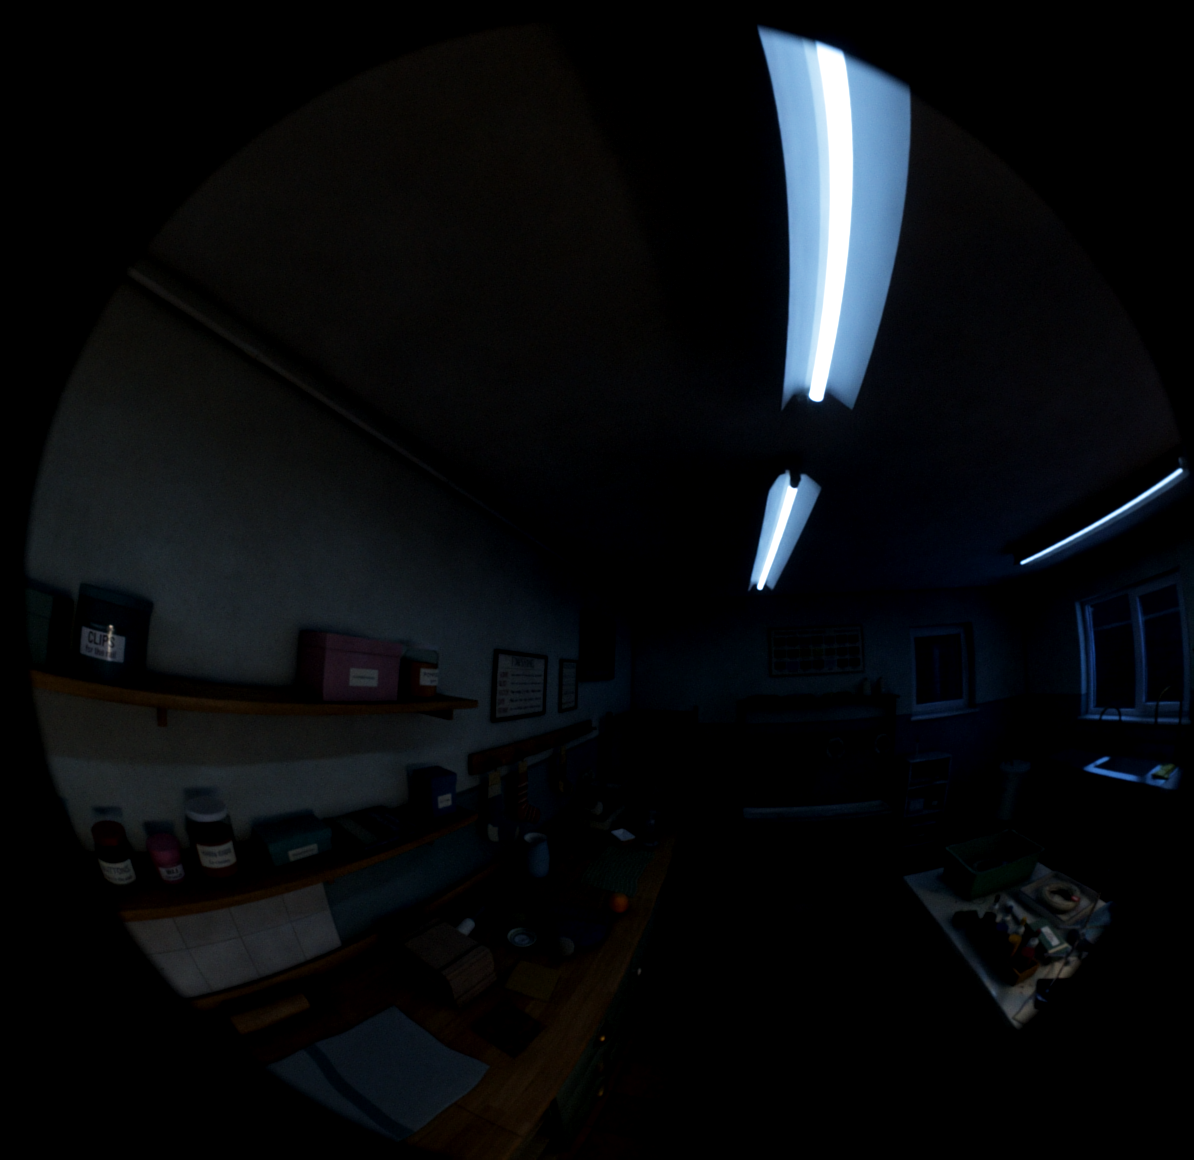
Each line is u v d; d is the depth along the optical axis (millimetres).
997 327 271
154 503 231
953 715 2040
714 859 2459
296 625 570
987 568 1678
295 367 479
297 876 319
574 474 1147
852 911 1337
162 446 222
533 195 271
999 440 575
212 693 296
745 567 2131
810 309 413
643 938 886
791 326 429
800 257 307
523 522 1544
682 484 1190
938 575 1978
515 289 456
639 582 2606
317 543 627
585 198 284
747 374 655
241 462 411
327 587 657
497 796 1120
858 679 2487
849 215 198
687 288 455
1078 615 1122
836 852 2151
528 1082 189
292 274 264
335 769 609
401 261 341
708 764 2763
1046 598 1534
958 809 1788
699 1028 702
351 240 259
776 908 1610
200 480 324
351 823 562
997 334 286
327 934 387
